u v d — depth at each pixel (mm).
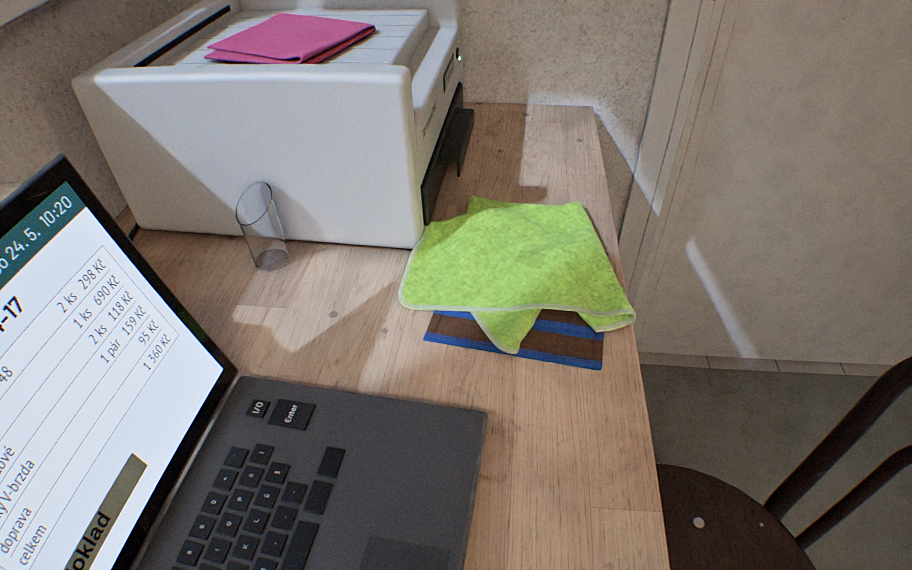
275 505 364
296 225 581
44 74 520
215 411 413
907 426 1223
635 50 803
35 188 288
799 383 1339
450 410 420
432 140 597
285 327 512
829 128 929
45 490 274
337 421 414
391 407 423
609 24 780
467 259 562
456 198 670
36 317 282
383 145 495
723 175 1028
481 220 603
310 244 606
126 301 344
